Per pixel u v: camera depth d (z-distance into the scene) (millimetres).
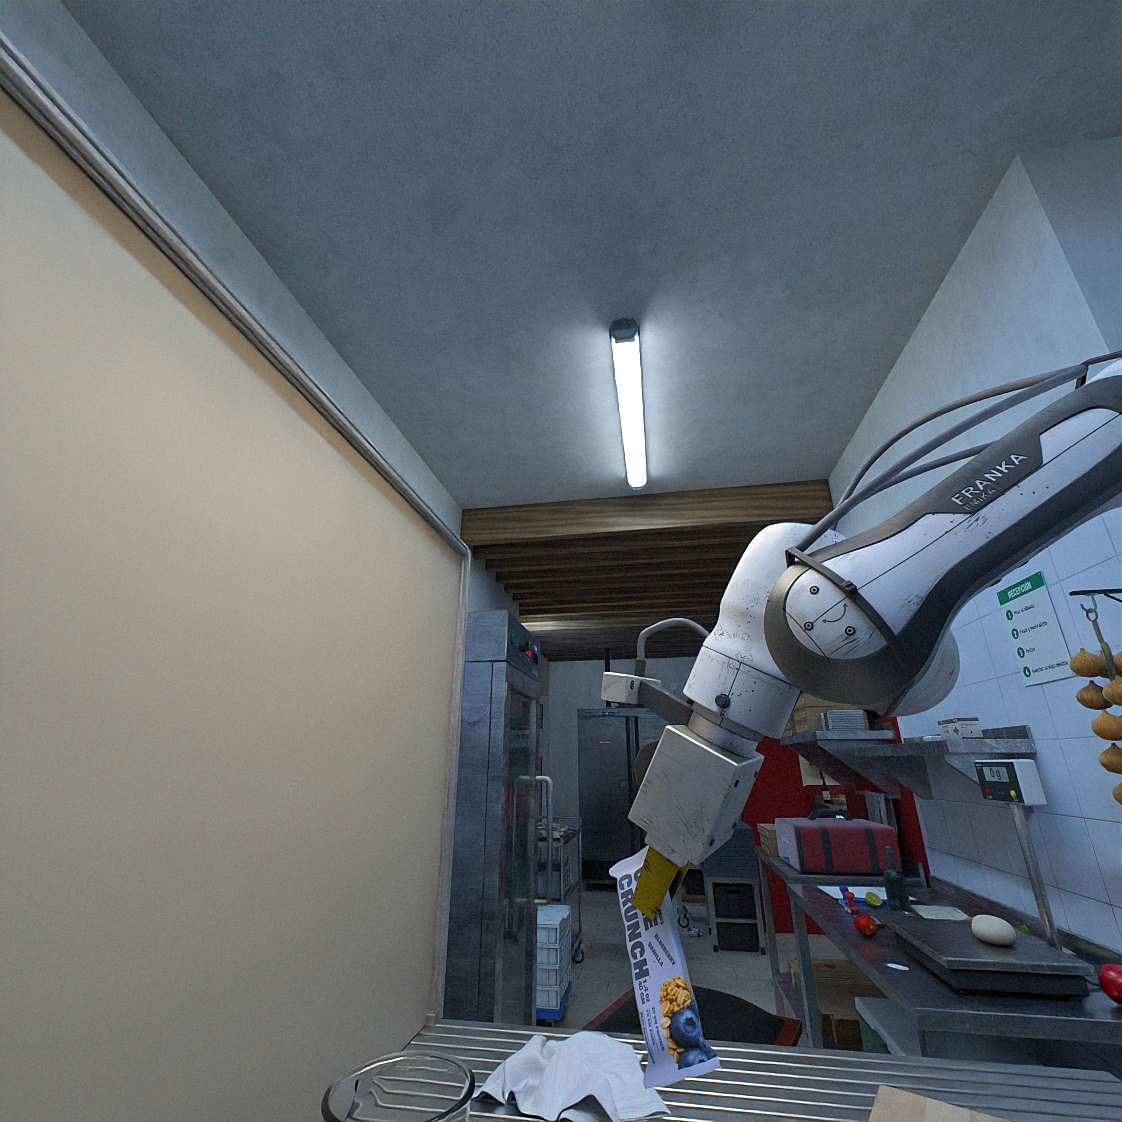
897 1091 760
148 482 499
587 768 6458
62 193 440
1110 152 1471
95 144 451
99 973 429
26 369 406
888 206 1671
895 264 1865
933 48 1301
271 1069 601
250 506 625
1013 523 296
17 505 394
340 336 2171
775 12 1238
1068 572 1440
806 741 2821
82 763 426
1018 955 1227
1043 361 1480
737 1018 1561
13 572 389
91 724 435
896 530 326
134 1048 452
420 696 1037
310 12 1236
